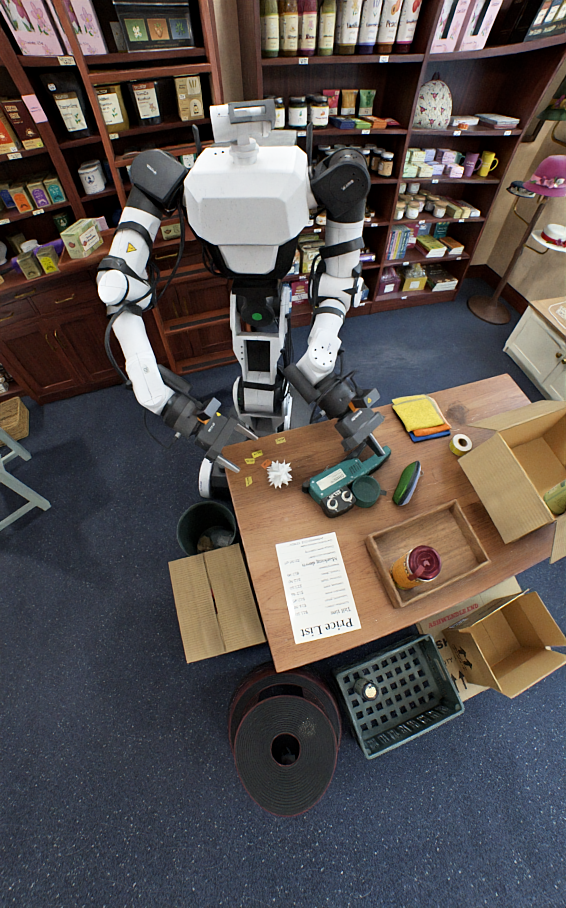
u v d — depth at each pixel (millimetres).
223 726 1100
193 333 1928
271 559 728
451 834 915
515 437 784
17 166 1303
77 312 1588
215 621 906
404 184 1847
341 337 2294
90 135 1157
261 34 1099
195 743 1066
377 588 682
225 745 1062
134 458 1796
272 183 604
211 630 892
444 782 973
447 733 1049
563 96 1451
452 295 2495
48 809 969
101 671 1207
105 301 695
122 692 1164
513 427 712
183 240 756
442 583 645
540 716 1059
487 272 2670
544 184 1490
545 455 840
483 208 1928
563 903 875
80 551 1505
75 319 1616
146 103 1121
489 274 2655
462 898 865
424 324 2369
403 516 771
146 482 1713
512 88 1511
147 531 1564
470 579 677
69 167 1244
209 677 1206
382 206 1851
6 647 1242
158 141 1411
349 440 727
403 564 607
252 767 743
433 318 2410
